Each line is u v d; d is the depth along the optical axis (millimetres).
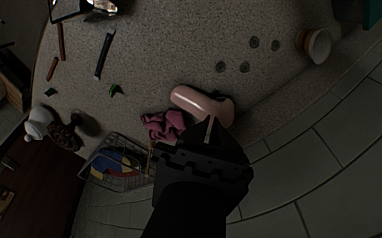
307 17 149
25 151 685
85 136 340
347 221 51
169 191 82
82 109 275
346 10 107
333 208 76
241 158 87
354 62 118
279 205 144
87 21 158
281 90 255
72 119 276
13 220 305
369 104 84
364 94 96
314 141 156
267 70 235
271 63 225
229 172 82
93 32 172
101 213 490
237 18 174
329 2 112
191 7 164
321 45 152
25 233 321
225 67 231
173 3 159
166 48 206
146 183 396
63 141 232
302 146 170
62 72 208
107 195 563
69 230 629
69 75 216
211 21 179
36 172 698
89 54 196
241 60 223
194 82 251
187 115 304
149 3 156
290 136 199
